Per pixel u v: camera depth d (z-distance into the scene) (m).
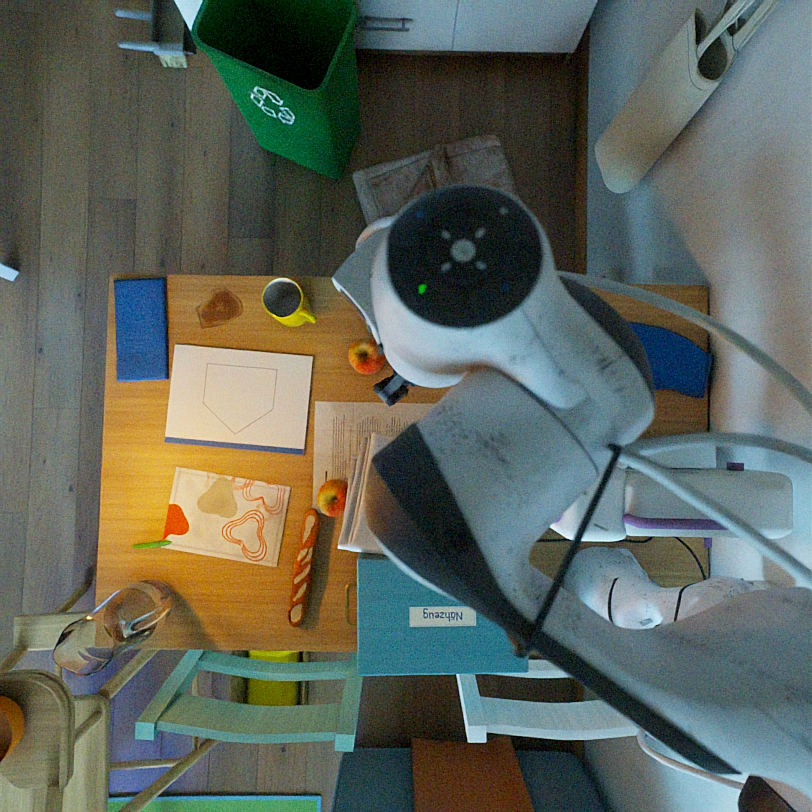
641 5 1.376
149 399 1.011
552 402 0.231
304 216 1.788
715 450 0.929
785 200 0.836
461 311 0.203
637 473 0.747
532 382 0.230
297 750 1.720
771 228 0.864
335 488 0.939
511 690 1.731
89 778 1.168
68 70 1.801
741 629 0.268
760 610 0.276
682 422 1.016
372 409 1.013
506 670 0.852
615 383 0.234
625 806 1.374
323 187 1.792
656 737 0.247
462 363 0.252
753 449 0.893
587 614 0.256
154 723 0.880
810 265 0.781
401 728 1.724
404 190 1.667
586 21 1.614
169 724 0.886
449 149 1.648
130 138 1.794
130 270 1.776
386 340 0.279
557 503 0.244
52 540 1.741
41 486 1.747
